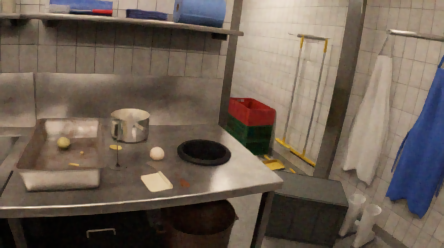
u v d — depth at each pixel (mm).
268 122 3433
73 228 1171
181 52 1508
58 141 1044
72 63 1251
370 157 2087
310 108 2870
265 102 3660
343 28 2419
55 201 729
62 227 1155
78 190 815
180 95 1569
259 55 3786
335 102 2361
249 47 4033
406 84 1854
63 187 786
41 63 1174
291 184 2027
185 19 1274
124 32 1330
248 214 2248
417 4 1714
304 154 2871
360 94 2270
